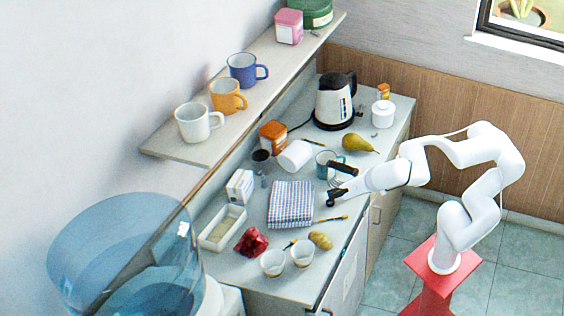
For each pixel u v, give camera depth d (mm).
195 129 1448
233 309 1538
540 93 2535
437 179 2986
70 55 1145
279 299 1636
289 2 1982
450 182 2985
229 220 1781
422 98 2650
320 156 2012
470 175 2927
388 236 2857
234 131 1544
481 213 1732
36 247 1189
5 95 1022
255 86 1710
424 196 3087
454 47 2452
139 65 1360
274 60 1831
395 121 2345
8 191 1082
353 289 2238
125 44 1294
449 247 1845
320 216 1883
